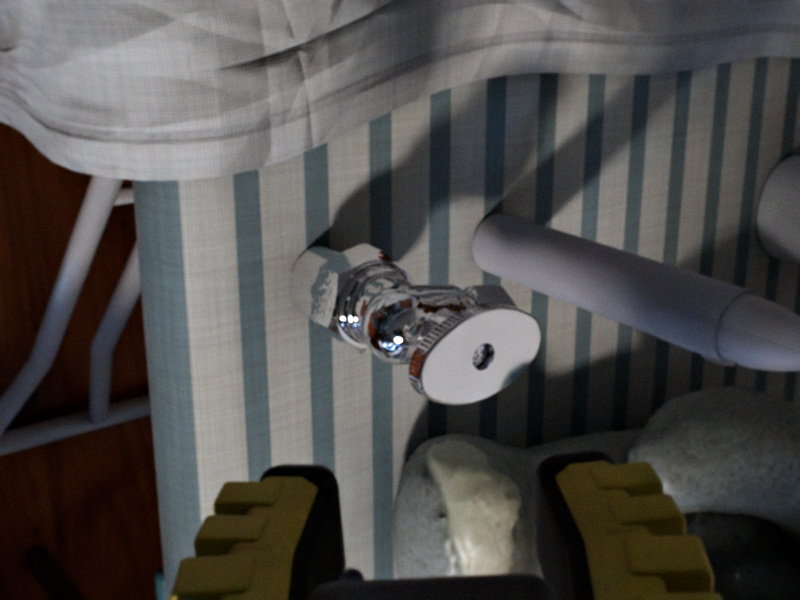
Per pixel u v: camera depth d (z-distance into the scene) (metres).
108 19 0.254
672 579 0.151
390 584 0.095
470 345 0.250
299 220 0.300
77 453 1.226
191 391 0.297
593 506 0.169
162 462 0.314
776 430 0.345
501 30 0.320
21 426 1.178
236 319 0.296
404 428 0.343
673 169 0.389
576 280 0.302
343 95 0.289
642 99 0.370
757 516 0.358
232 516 0.172
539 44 0.330
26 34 0.269
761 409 0.349
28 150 1.107
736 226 0.420
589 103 0.355
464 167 0.330
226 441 0.305
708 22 0.374
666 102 0.378
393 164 0.314
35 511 1.213
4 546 1.202
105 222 0.803
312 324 0.311
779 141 0.422
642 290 0.284
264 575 0.157
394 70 0.299
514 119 0.337
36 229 1.133
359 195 0.310
